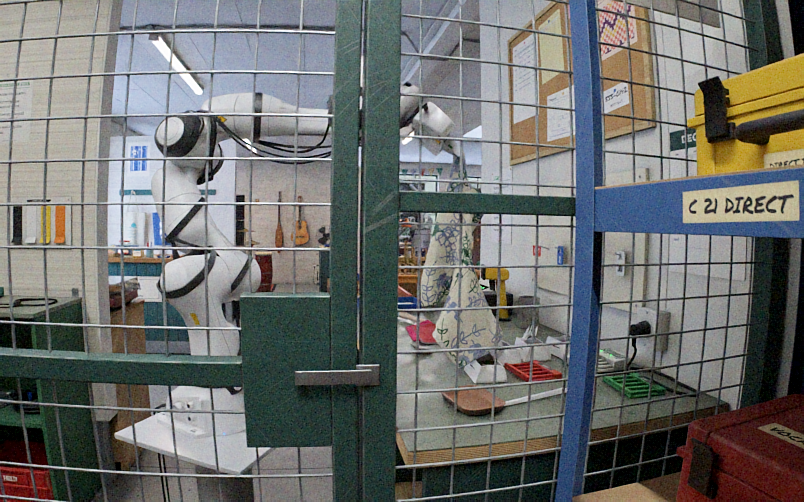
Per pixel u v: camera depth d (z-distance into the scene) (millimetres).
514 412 786
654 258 999
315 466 2269
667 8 623
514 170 1774
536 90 574
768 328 641
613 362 986
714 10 624
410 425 738
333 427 531
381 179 524
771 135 345
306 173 9633
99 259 1857
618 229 423
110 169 5333
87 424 1792
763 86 350
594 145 496
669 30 910
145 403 2377
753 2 636
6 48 1710
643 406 777
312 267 9725
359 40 519
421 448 655
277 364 517
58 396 1569
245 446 912
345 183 523
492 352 1094
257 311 511
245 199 9437
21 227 1754
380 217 526
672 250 936
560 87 1389
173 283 884
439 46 2962
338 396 530
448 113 5535
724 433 408
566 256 1372
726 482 380
